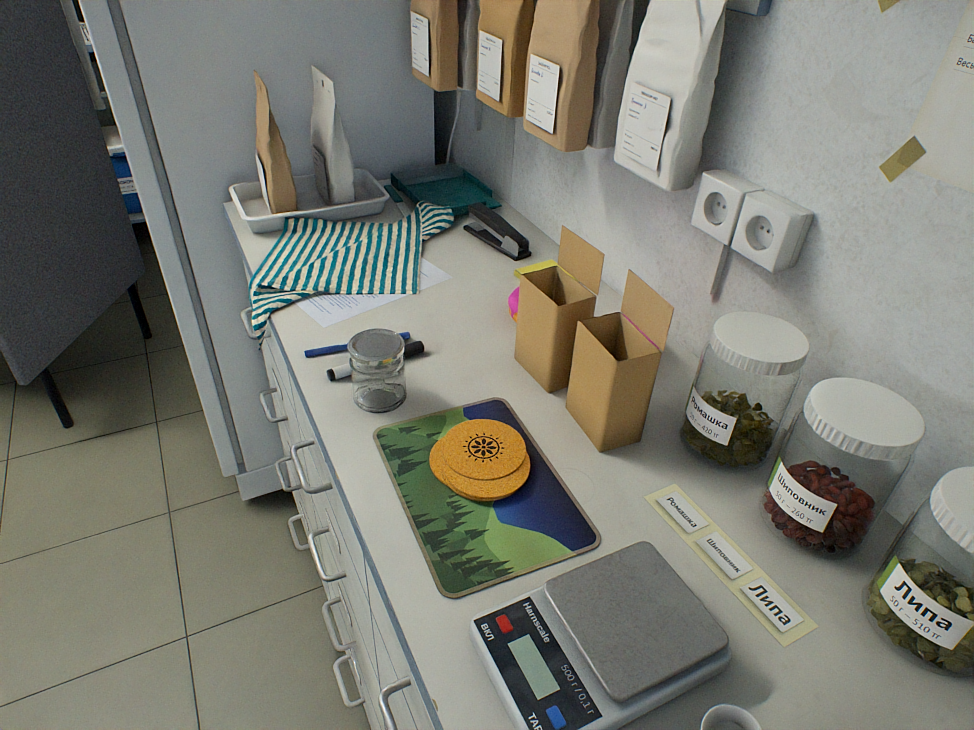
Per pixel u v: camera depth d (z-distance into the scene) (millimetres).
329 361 879
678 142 765
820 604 609
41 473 1899
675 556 646
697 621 547
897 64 586
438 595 604
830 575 635
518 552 642
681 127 753
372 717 1215
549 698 506
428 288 1038
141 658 1474
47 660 1465
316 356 887
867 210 644
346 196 1215
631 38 884
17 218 1726
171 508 1811
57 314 1902
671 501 700
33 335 1817
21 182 1729
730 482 727
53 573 1640
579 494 706
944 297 598
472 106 1361
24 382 1805
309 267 1053
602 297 1033
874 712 533
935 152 575
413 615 587
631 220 978
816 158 679
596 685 516
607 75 854
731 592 616
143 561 1674
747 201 728
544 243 1175
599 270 765
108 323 2507
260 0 1163
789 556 651
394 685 686
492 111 1287
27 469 1909
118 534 1737
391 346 773
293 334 927
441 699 529
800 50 667
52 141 1826
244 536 1743
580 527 668
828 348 722
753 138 744
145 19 1107
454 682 540
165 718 1374
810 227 705
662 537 664
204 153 1262
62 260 1903
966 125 548
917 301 621
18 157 1712
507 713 514
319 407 805
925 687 551
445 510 680
